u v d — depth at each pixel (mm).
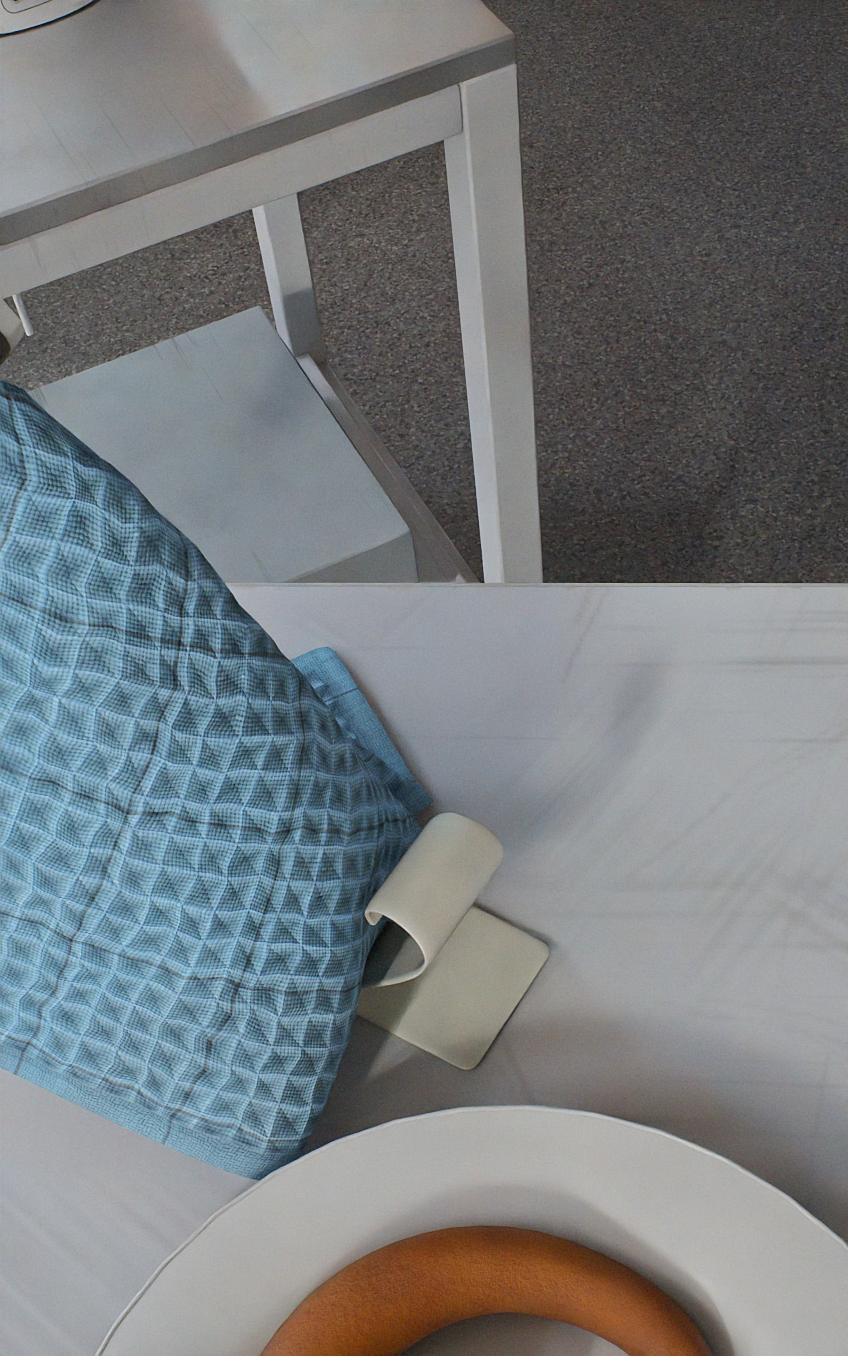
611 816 464
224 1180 409
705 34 1998
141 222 763
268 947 377
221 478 1153
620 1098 413
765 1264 368
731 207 1792
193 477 1156
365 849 395
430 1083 420
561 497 1552
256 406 1195
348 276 1777
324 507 1128
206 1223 382
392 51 779
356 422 1323
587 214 1806
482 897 452
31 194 734
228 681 348
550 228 1797
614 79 1957
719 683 489
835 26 1984
